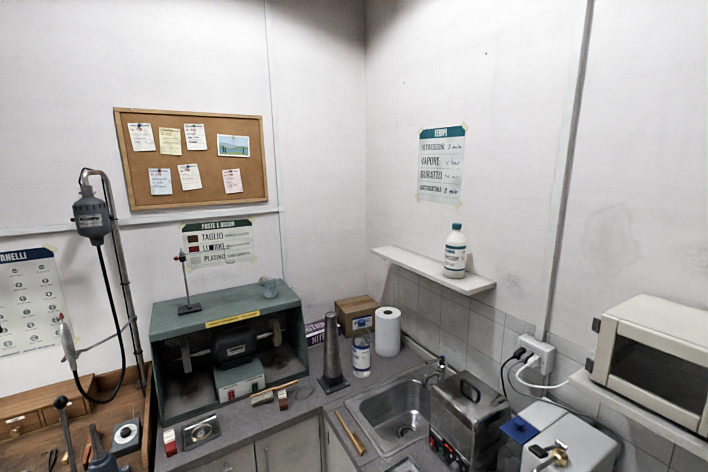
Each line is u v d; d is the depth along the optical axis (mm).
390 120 1518
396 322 1475
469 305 1218
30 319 1171
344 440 1058
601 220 809
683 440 543
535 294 988
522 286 1023
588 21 778
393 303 1676
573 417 872
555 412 891
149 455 1017
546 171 913
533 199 956
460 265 1121
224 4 1290
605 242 807
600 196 804
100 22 1116
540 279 968
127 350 1349
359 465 971
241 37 1342
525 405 1058
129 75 1182
